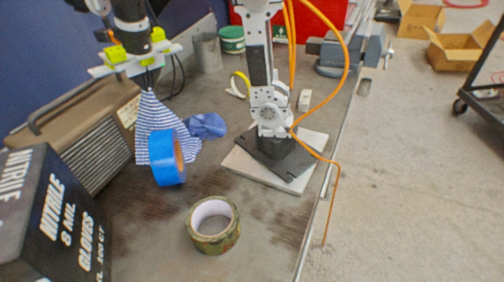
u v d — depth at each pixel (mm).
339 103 892
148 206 640
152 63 616
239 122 847
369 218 1602
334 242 1507
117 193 671
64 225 419
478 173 1806
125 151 700
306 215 603
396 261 1428
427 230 1542
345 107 875
